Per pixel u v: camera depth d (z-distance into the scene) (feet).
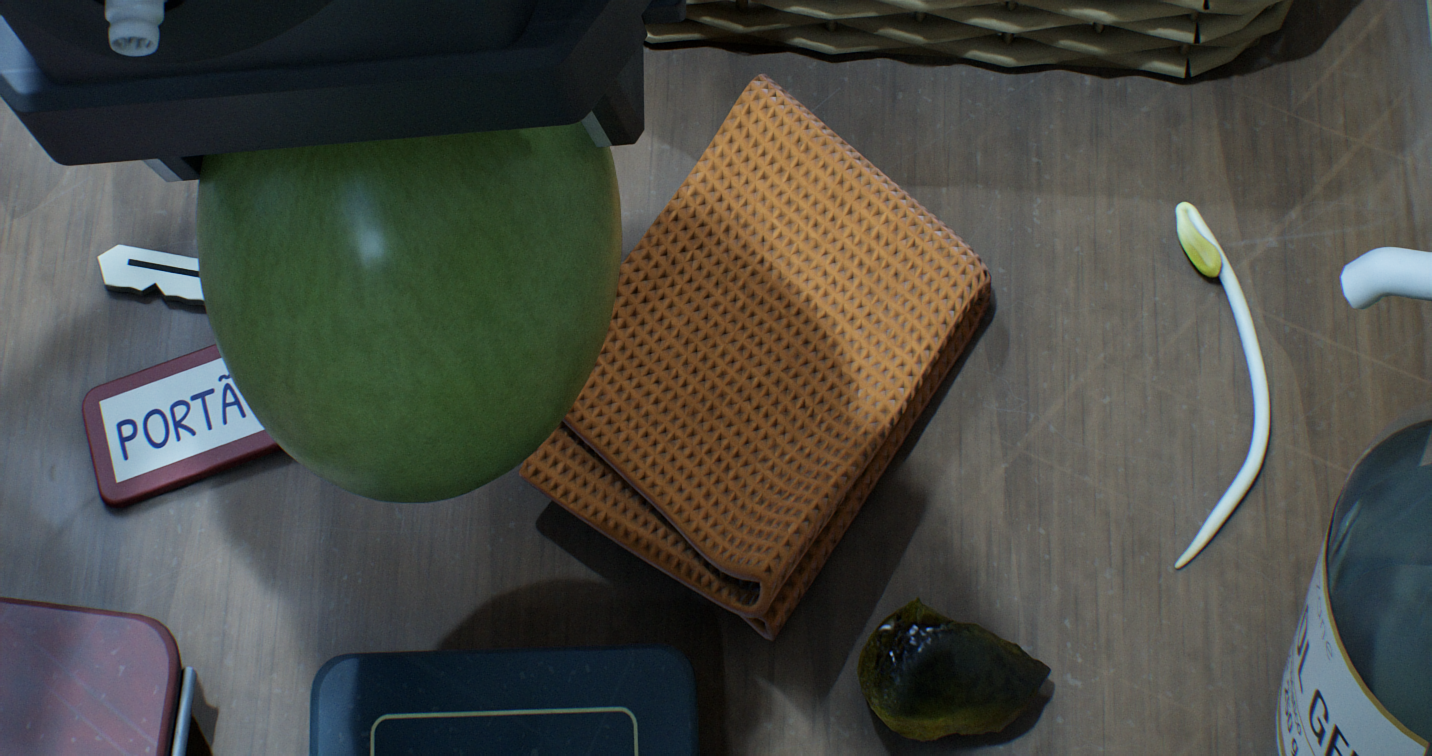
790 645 2.275
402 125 1.795
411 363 1.931
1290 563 2.311
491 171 1.929
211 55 1.553
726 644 2.275
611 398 2.302
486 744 2.174
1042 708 2.258
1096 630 2.285
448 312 1.924
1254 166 2.457
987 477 2.336
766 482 2.275
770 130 2.396
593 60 1.762
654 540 2.268
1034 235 2.426
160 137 1.803
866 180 2.380
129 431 2.324
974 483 2.334
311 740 2.176
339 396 1.946
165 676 2.175
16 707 2.163
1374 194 2.448
